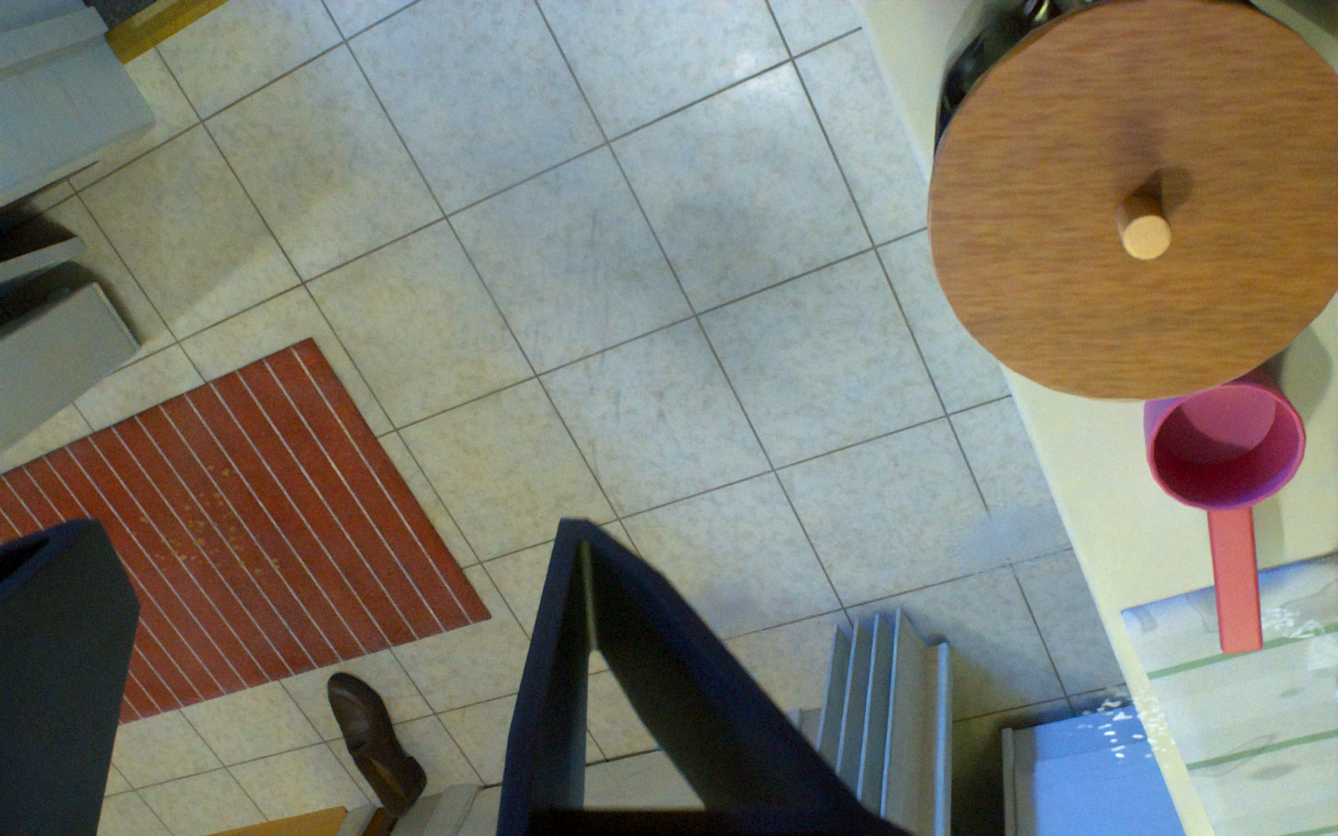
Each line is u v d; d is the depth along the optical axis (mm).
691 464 1522
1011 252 261
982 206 258
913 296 1349
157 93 1424
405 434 1594
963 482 1452
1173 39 233
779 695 1679
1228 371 264
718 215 1351
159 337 1602
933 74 362
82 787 118
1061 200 254
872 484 1480
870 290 1357
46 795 111
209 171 1461
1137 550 427
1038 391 405
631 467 1543
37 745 110
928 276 1334
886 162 1281
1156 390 270
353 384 1572
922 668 1515
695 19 1250
